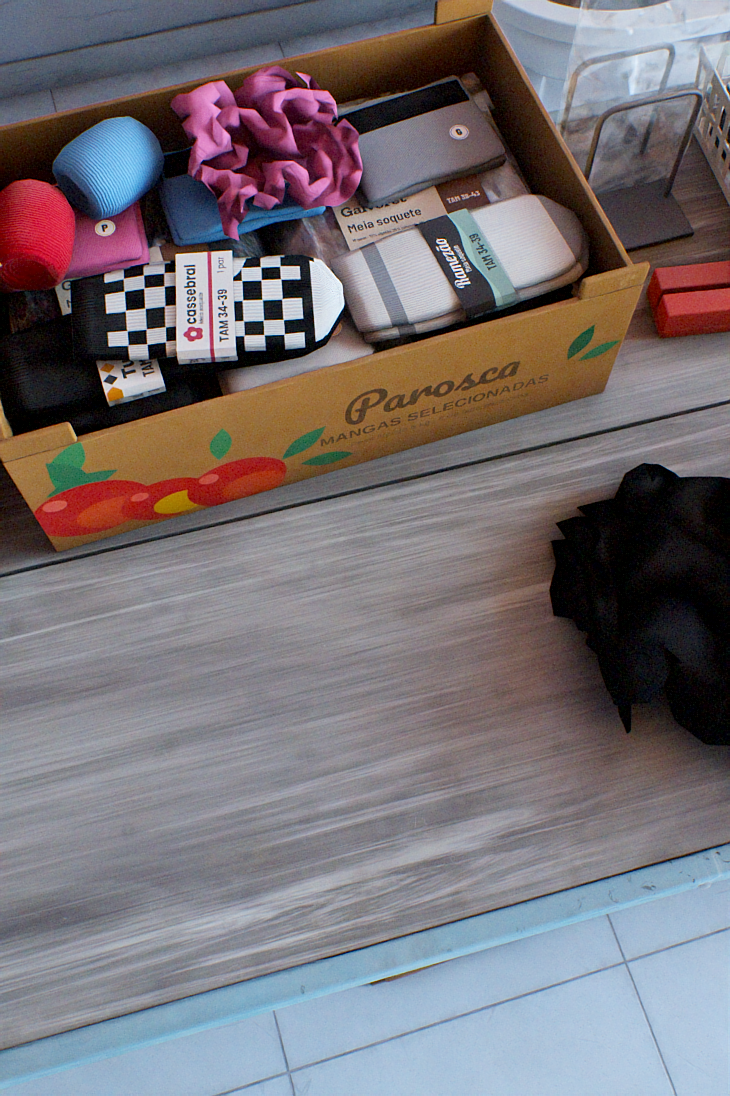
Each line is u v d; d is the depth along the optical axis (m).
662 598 0.821
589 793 0.806
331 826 0.796
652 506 0.878
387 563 0.887
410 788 0.808
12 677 0.846
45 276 0.839
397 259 0.849
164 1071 1.320
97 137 0.854
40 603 0.873
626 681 0.781
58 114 0.897
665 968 1.368
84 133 0.865
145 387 0.800
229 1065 1.322
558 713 0.832
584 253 0.859
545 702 0.836
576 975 1.365
